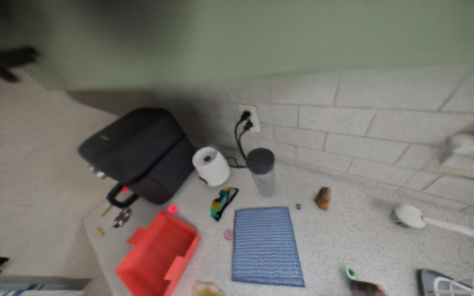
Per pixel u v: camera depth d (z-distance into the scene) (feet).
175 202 1.905
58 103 1.746
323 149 1.403
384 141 1.058
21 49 0.443
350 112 1.043
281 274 1.111
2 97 1.447
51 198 1.863
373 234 1.164
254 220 1.446
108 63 0.251
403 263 1.014
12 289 1.665
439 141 0.890
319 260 1.139
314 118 1.226
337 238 1.206
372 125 1.026
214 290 1.176
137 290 1.226
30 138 1.634
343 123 1.125
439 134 0.867
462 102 0.733
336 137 1.240
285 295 1.053
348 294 0.980
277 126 1.511
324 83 1.002
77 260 2.219
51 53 0.400
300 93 1.140
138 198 1.920
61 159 1.862
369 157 1.208
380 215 1.240
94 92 1.981
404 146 1.012
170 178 1.846
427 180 1.089
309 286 1.054
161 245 1.538
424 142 0.934
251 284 1.144
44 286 1.878
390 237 1.126
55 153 1.810
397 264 1.018
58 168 1.857
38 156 1.707
